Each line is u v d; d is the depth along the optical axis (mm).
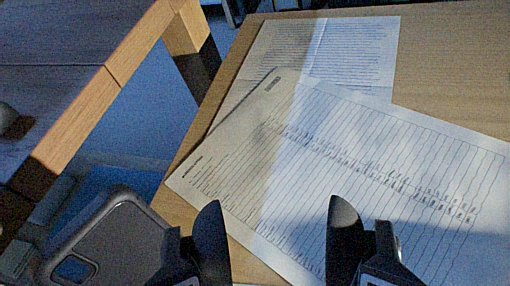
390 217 315
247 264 321
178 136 1545
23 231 1150
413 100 398
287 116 431
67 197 1201
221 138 435
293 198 353
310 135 401
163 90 1807
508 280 240
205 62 632
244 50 553
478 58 415
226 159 410
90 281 224
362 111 405
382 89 421
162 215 382
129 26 407
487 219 290
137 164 1219
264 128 427
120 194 217
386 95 413
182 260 102
